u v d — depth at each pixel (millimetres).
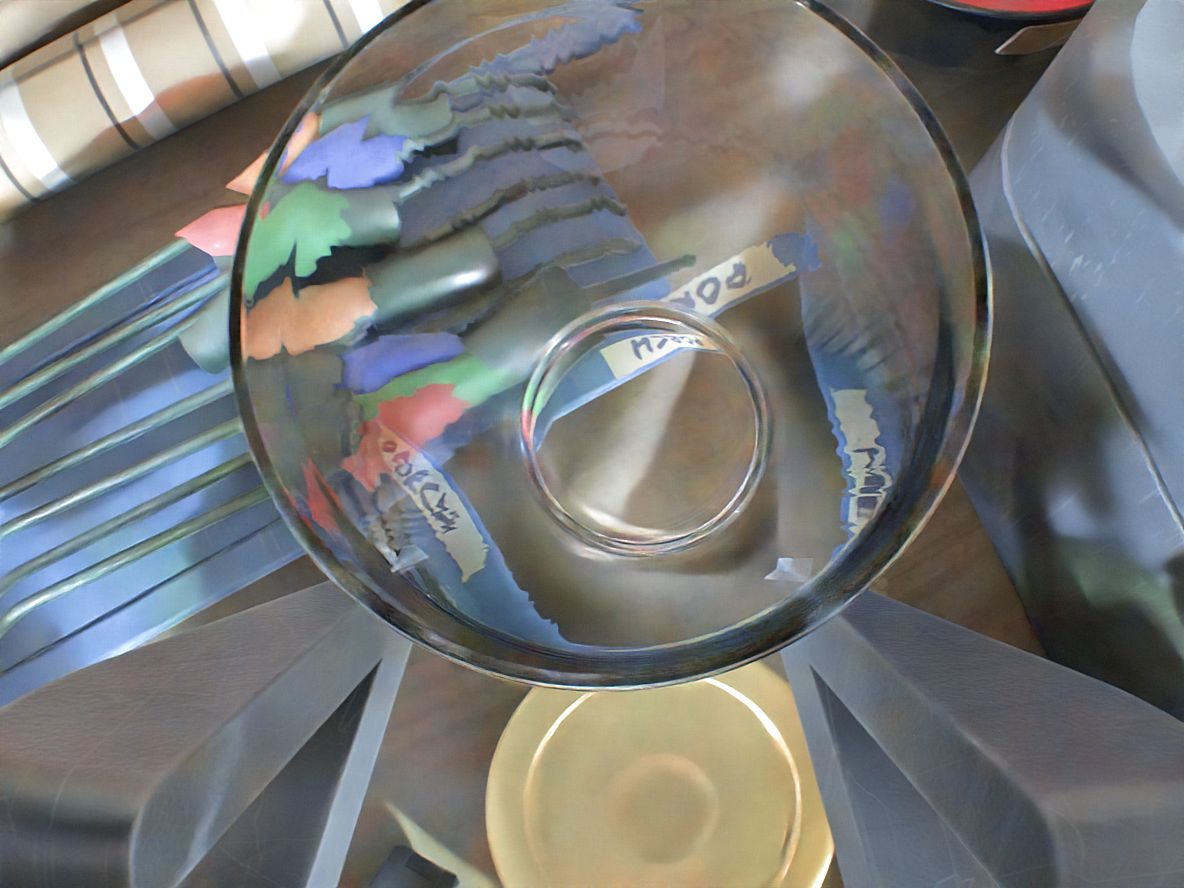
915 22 301
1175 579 224
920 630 110
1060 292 225
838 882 308
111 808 69
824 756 122
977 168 256
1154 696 255
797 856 210
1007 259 240
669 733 217
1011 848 74
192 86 327
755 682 218
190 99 330
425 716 318
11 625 275
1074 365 231
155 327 311
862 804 112
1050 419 253
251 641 103
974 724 85
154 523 298
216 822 81
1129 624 254
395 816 312
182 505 299
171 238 350
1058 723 84
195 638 102
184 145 358
